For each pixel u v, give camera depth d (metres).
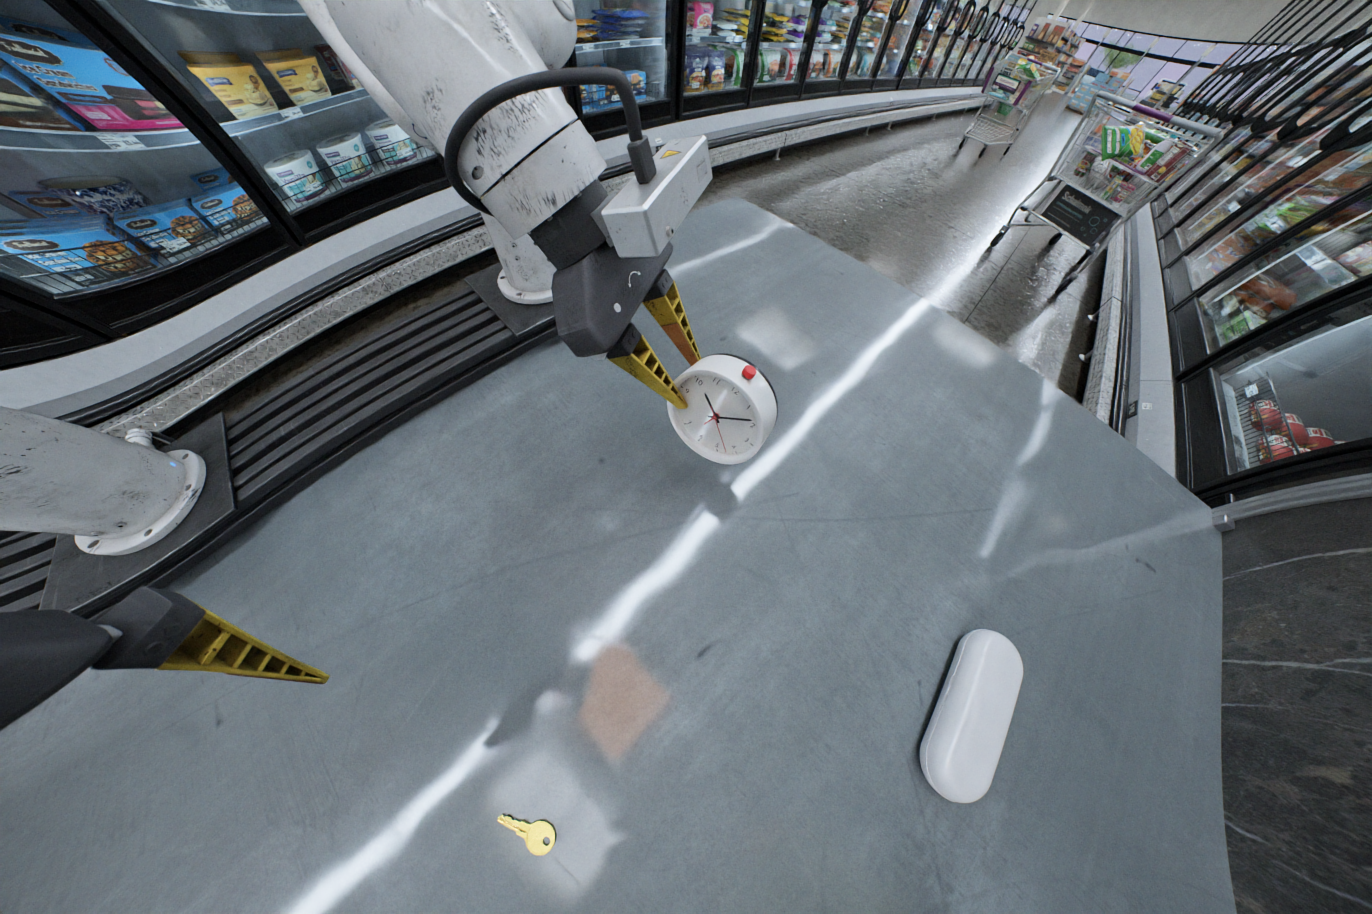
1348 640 0.261
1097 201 1.912
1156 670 0.313
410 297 1.643
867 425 0.455
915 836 0.243
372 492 0.358
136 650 0.084
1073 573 0.368
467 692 0.276
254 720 0.238
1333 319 0.777
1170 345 1.352
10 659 0.066
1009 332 1.861
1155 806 0.250
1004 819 0.248
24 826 0.197
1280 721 0.259
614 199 0.155
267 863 0.195
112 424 0.932
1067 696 0.300
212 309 1.059
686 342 0.309
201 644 0.104
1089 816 0.247
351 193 1.232
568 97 1.600
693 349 0.317
